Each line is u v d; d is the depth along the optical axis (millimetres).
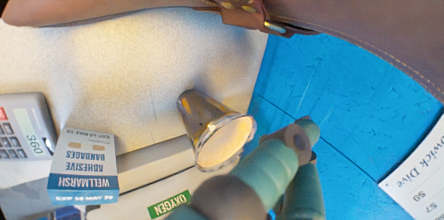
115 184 112
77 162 96
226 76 254
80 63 99
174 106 219
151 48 147
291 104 261
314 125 60
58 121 103
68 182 73
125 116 171
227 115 147
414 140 91
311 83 218
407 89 94
